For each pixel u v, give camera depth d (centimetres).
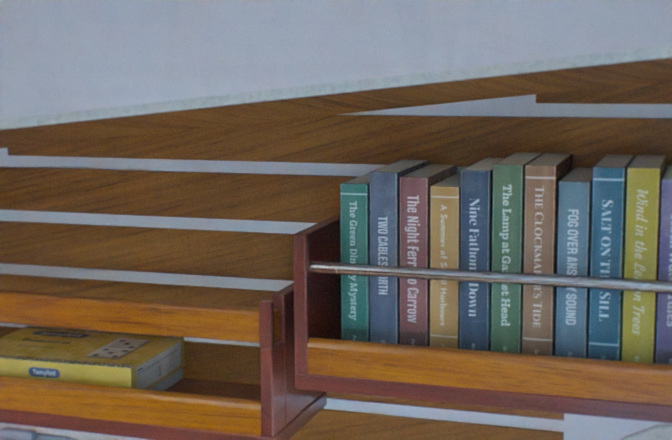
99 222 116.0
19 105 77.9
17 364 106.6
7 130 116.6
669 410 86.0
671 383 85.7
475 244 92.4
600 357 90.4
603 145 98.4
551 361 88.5
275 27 69.3
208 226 112.1
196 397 99.3
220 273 112.1
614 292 89.3
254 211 109.9
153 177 112.8
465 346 94.0
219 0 69.0
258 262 110.6
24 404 104.9
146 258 114.5
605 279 86.9
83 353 108.3
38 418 104.6
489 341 94.1
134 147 113.0
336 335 102.2
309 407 105.7
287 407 100.1
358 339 97.2
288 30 69.3
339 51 69.4
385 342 96.2
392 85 69.7
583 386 87.9
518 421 105.1
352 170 106.4
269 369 96.3
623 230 89.3
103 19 71.8
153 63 73.1
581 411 88.2
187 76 73.2
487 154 101.7
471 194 91.8
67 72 75.2
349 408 110.3
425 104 102.5
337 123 105.8
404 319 95.5
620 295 89.3
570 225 89.8
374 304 96.1
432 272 91.1
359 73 70.1
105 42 72.9
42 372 105.9
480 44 66.9
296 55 70.3
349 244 96.1
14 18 73.3
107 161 114.6
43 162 117.0
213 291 112.6
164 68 73.2
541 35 65.6
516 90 99.4
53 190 116.7
